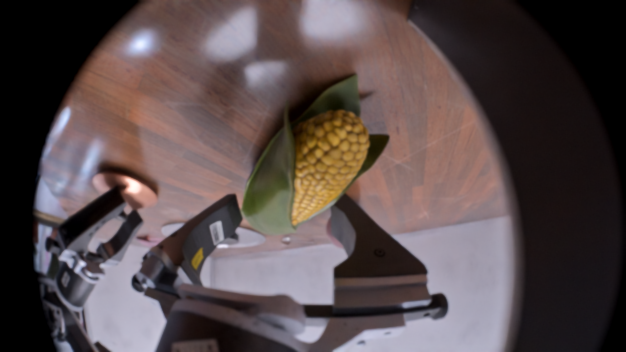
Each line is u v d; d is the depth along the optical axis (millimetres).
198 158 118
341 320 62
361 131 73
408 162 153
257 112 89
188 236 87
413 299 62
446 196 233
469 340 345
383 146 91
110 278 322
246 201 123
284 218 110
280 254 669
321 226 365
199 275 93
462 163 146
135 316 392
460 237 421
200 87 59
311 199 96
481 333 334
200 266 97
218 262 853
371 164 94
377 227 95
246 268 741
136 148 77
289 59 58
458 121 93
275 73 65
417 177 181
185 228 93
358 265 74
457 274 406
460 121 93
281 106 88
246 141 113
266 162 95
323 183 84
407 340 427
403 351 423
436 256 442
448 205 273
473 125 93
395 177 182
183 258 72
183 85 53
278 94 79
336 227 120
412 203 261
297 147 75
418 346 409
